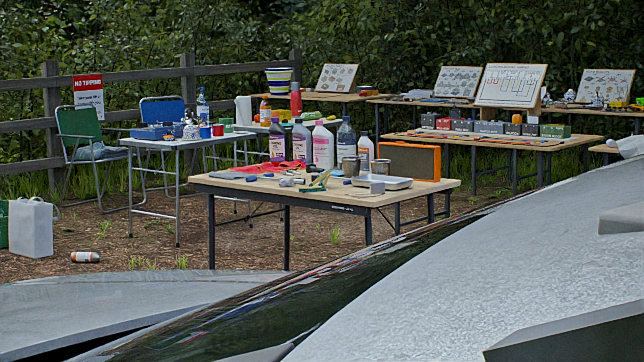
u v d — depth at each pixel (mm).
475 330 328
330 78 9892
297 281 1826
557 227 420
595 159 9573
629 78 7887
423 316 357
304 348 370
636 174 510
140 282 1921
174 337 1416
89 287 1918
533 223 443
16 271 6107
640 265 340
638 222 378
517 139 5954
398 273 429
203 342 1467
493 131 6141
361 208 3799
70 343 1413
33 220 6387
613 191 470
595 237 386
